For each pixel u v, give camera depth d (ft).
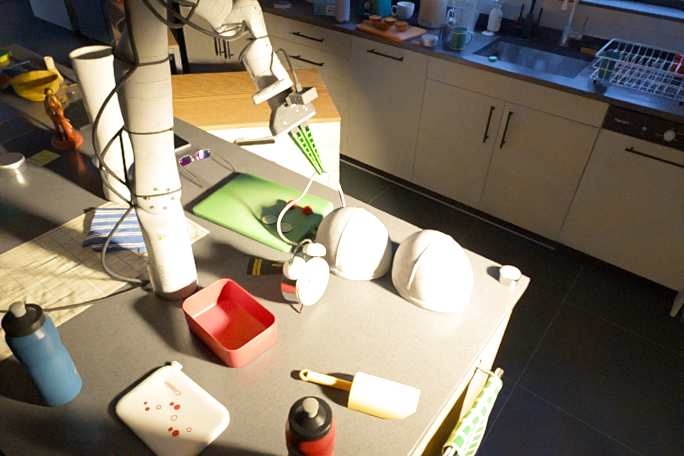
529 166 8.305
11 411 2.958
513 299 3.807
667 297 8.137
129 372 3.195
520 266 8.633
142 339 3.405
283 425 2.937
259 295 3.763
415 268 3.586
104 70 3.935
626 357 7.152
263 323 3.514
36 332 2.653
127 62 2.599
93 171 5.063
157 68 2.682
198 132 5.790
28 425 2.892
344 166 11.102
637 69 7.609
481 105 8.312
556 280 8.380
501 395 6.599
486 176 8.912
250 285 3.844
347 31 9.157
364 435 2.903
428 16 9.127
